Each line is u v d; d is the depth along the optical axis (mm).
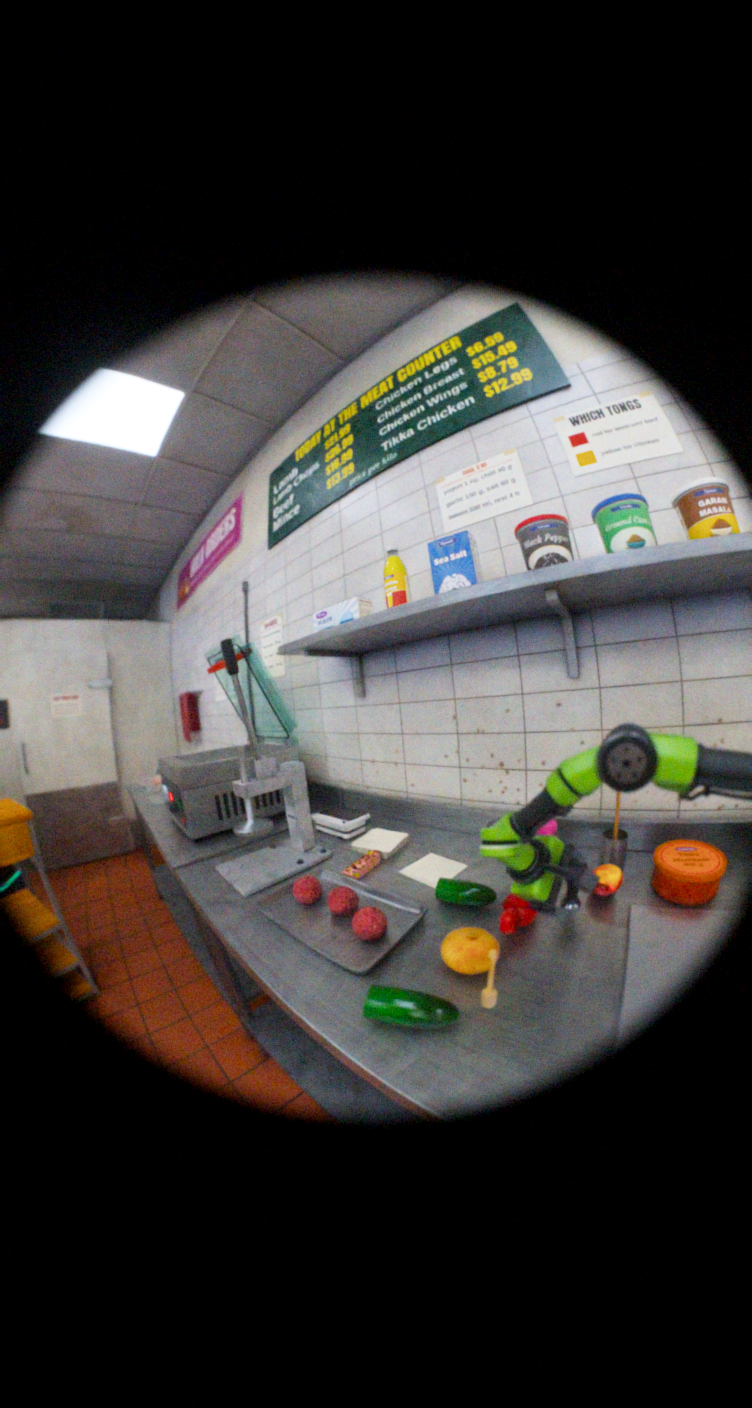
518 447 672
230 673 712
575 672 652
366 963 397
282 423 1433
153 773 2748
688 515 334
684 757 207
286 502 1380
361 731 1142
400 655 1007
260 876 667
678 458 410
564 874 322
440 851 774
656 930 298
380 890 585
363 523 1072
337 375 1123
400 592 785
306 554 1301
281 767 826
